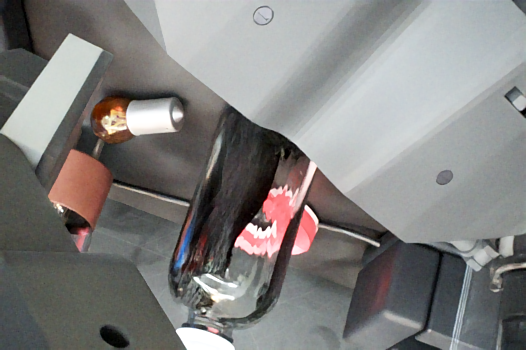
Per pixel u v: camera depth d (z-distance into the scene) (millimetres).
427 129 230
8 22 382
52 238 86
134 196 544
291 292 583
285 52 209
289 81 214
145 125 426
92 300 73
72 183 461
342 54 221
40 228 86
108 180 477
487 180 244
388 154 233
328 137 235
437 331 442
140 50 402
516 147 239
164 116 420
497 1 222
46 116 106
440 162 237
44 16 400
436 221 250
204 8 199
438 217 249
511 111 231
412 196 242
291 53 209
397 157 233
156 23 201
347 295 590
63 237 87
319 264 552
